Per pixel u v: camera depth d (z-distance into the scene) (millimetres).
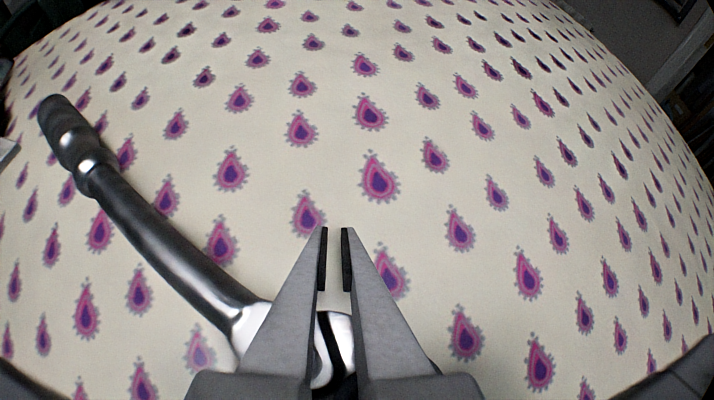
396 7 215
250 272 105
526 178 140
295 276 62
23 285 81
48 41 183
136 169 120
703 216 154
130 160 122
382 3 216
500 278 112
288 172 127
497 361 95
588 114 181
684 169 183
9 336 66
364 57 172
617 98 210
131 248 102
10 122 126
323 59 167
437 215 124
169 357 85
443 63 179
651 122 208
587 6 699
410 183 130
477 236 121
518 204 131
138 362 81
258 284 103
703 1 278
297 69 161
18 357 63
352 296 65
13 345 65
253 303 76
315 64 164
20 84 148
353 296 63
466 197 130
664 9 424
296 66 162
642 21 526
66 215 103
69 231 100
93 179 89
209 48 167
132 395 74
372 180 129
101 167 93
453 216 124
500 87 175
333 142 137
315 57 168
